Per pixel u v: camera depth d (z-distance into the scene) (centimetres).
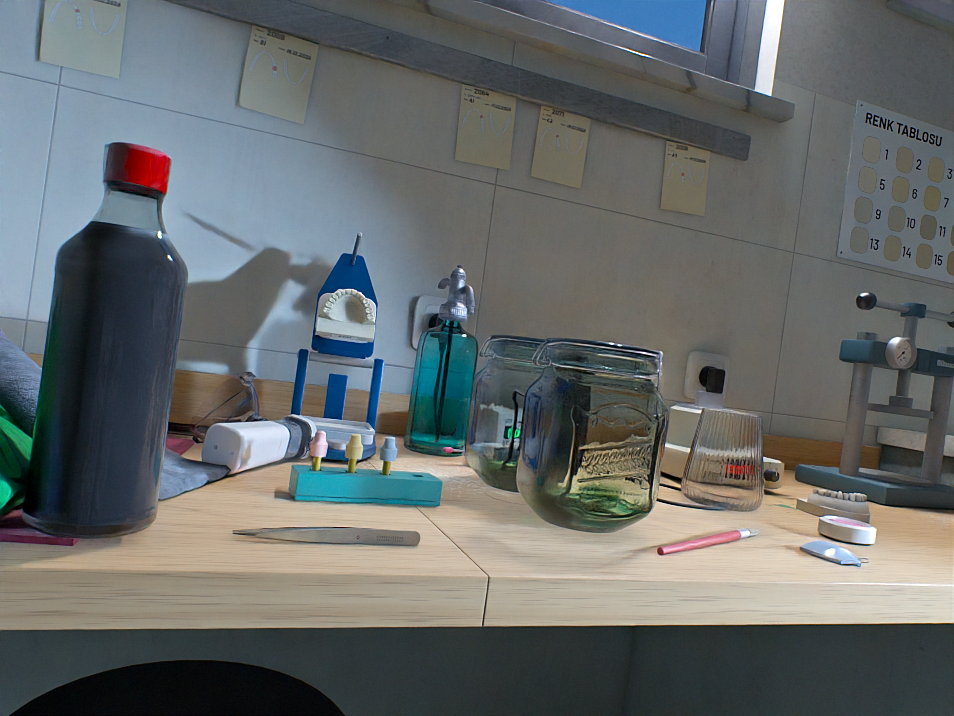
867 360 105.3
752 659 93.8
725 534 61.9
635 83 117.8
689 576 49.7
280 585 39.3
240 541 43.8
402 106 104.6
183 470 57.5
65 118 89.8
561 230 114.5
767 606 51.3
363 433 81.0
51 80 89.1
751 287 128.0
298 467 58.5
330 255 102.0
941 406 113.3
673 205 120.9
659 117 118.1
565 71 113.3
